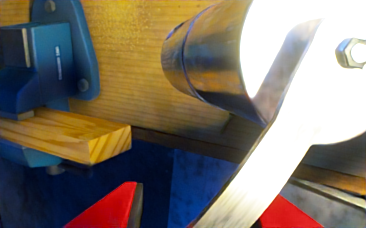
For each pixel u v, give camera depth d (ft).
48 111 2.027
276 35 0.361
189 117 1.878
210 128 1.833
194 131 1.888
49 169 2.286
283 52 0.365
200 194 2.550
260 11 0.354
